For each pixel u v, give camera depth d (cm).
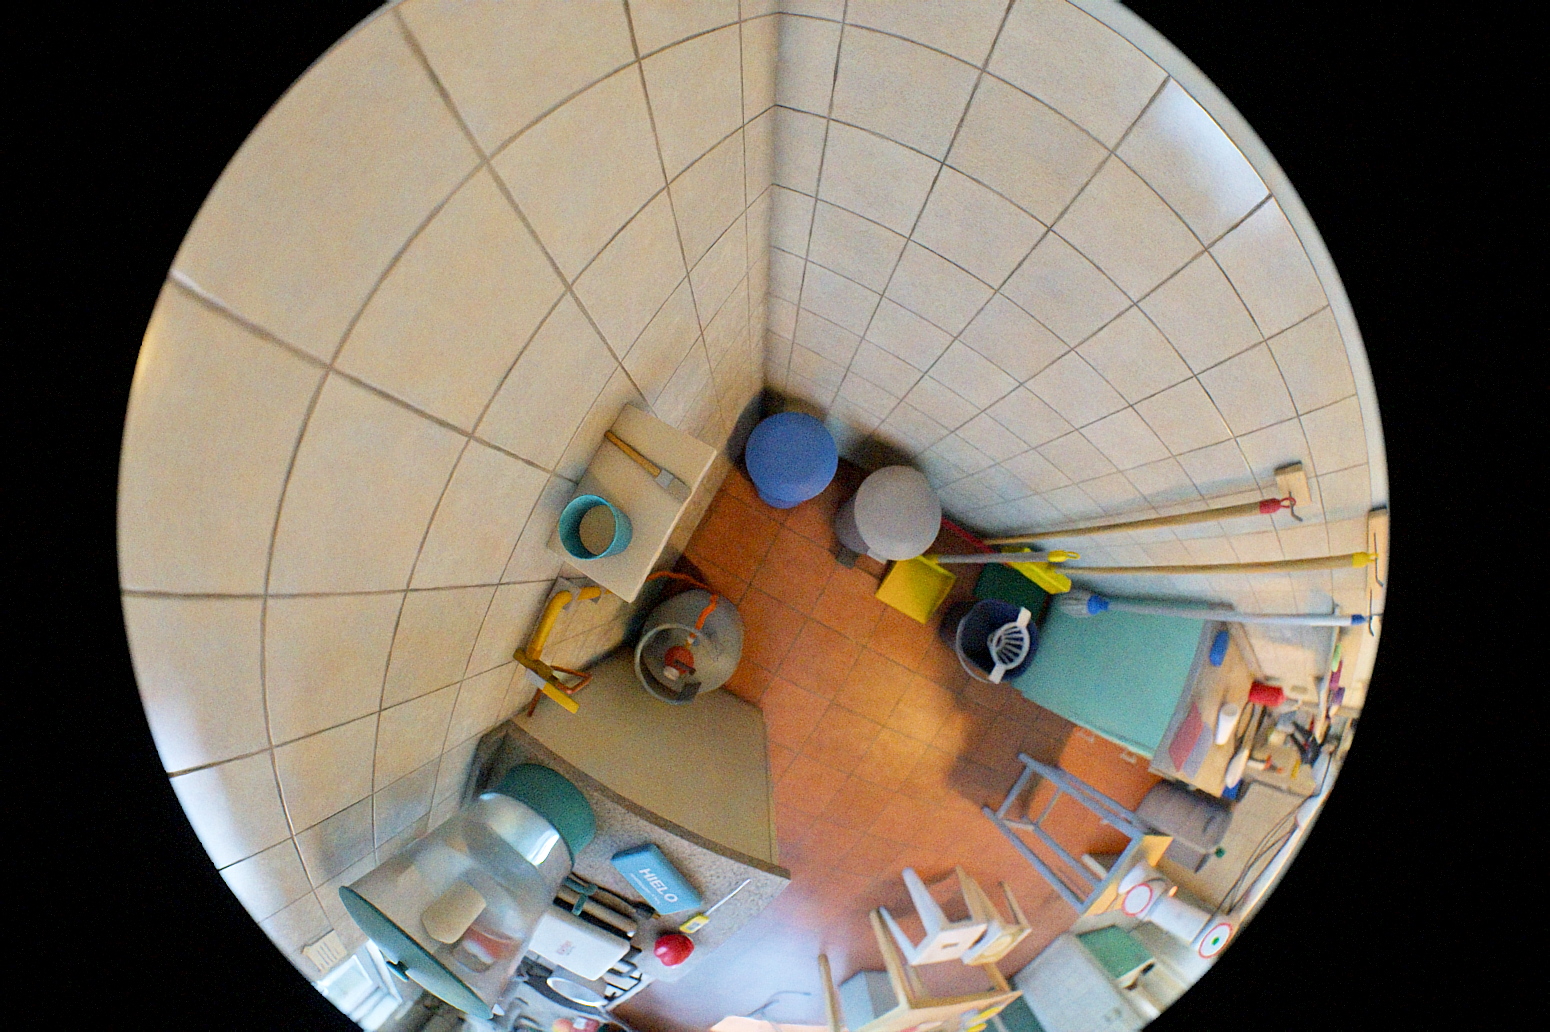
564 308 28.5
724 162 32.8
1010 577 140.7
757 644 142.0
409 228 11.4
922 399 82.6
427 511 24.9
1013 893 124.8
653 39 12.4
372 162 6.1
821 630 142.3
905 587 143.2
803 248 57.3
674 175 28.2
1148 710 65.4
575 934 40.1
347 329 11.4
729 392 92.0
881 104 24.9
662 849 52.6
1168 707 58.3
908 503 102.8
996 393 64.5
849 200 42.6
